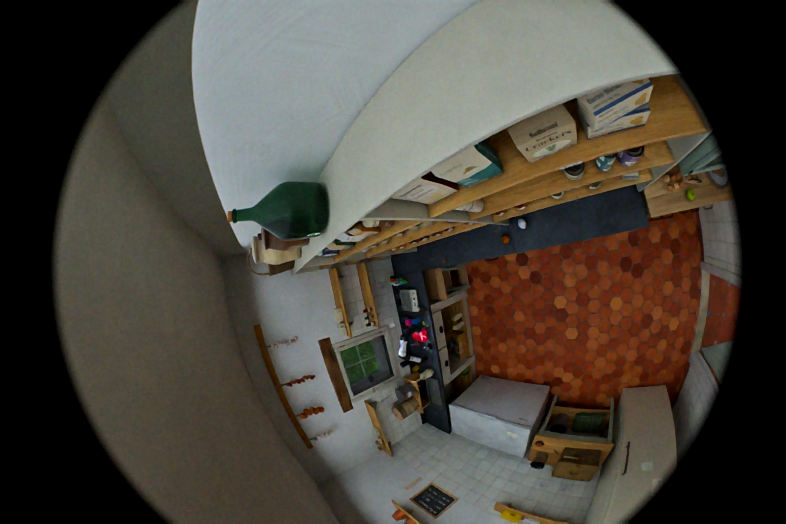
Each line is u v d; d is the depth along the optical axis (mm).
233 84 180
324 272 1974
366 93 354
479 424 1670
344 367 1923
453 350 2782
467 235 1591
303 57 198
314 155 567
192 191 428
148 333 214
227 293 1341
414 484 1293
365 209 451
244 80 187
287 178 651
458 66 185
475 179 481
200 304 695
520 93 141
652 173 260
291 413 1450
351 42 194
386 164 364
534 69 110
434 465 1556
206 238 861
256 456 537
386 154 358
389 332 2329
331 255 1450
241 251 1408
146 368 156
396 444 2067
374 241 1015
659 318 627
